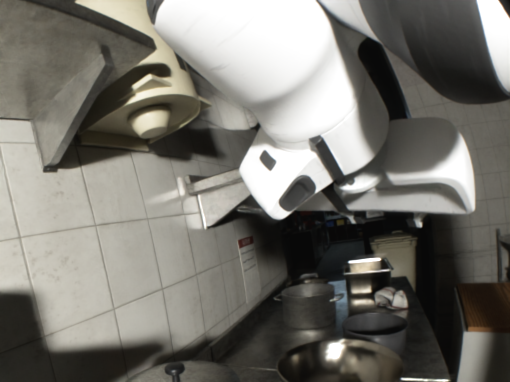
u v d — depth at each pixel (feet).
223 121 3.888
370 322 2.165
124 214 2.390
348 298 3.329
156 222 2.630
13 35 1.033
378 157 0.461
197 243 3.032
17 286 1.820
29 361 1.840
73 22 1.016
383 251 6.127
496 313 1.355
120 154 2.417
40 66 1.311
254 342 3.117
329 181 0.497
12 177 1.830
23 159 1.880
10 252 1.803
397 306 2.360
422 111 3.426
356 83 0.316
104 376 2.183
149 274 2.526
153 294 2.544
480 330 1.461
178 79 1.631
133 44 1.226
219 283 3.284
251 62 0.354
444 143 0.273
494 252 2.532
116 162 2.380
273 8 0.266
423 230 7.483
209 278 3.143
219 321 3.246
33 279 1.885
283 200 0.574
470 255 3.247
